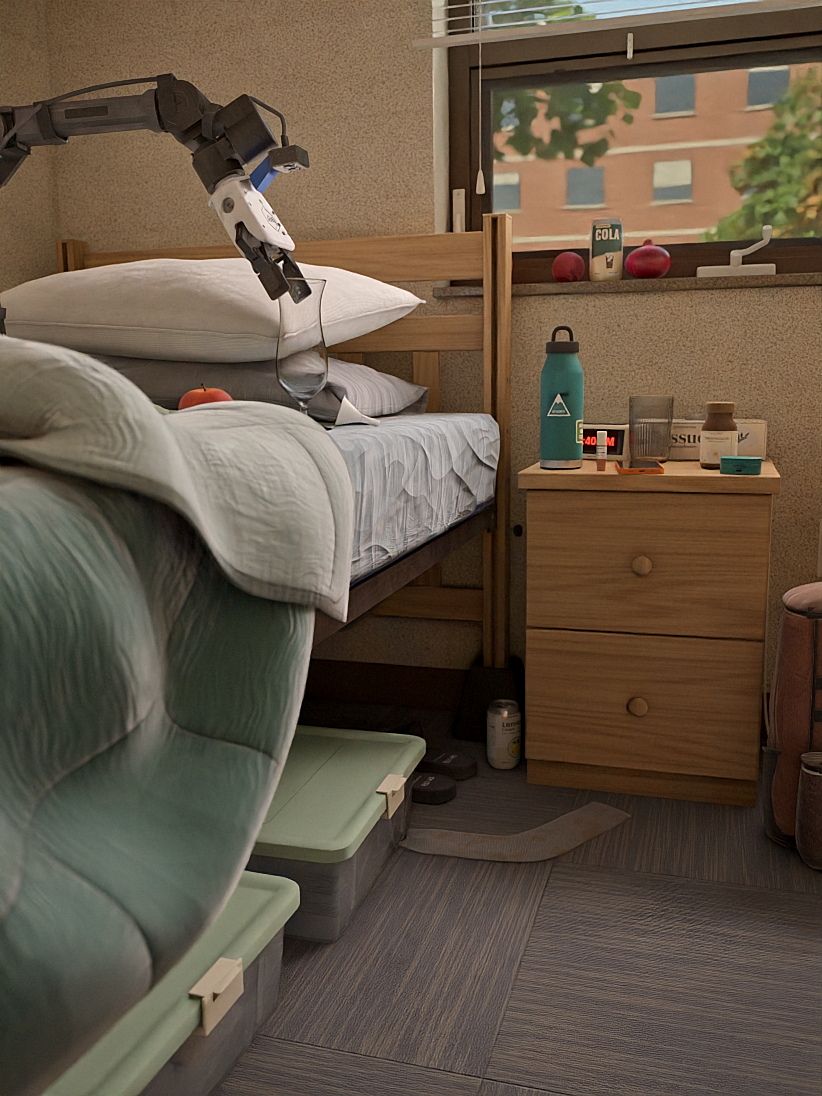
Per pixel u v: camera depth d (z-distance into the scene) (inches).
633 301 77.11
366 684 89.12
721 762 65.91
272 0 81.18
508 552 80.18
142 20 84.68
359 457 45.66
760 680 64.27
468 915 54.34
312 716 86.50
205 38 83.35
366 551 47.71
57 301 63.69
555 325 79.12
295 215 83.74
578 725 68.32
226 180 53.02
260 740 29.90
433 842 62.46
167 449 26.88
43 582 22.32
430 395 79.92
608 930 52.70
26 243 85.95
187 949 25.76
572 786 70.82
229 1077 41.99
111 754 25.70
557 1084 41.33
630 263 76.42
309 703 89.95
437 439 58.44
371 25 79.25
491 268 75.37
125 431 26.27
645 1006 46.35
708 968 49.24
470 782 72.07
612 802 68.41
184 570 29.11
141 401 27.55
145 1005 37.66
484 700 79.95
